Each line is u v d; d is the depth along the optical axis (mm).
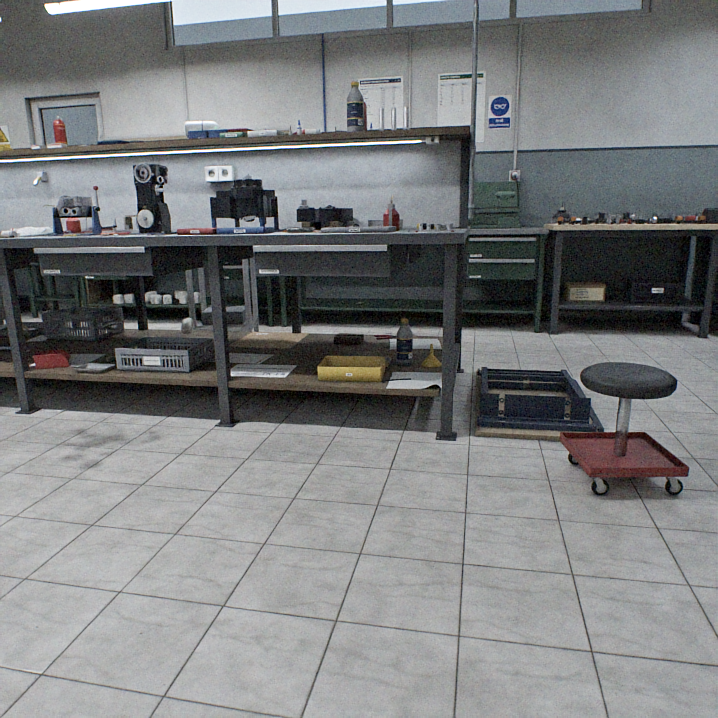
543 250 4664
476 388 3234
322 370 2703
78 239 2646
